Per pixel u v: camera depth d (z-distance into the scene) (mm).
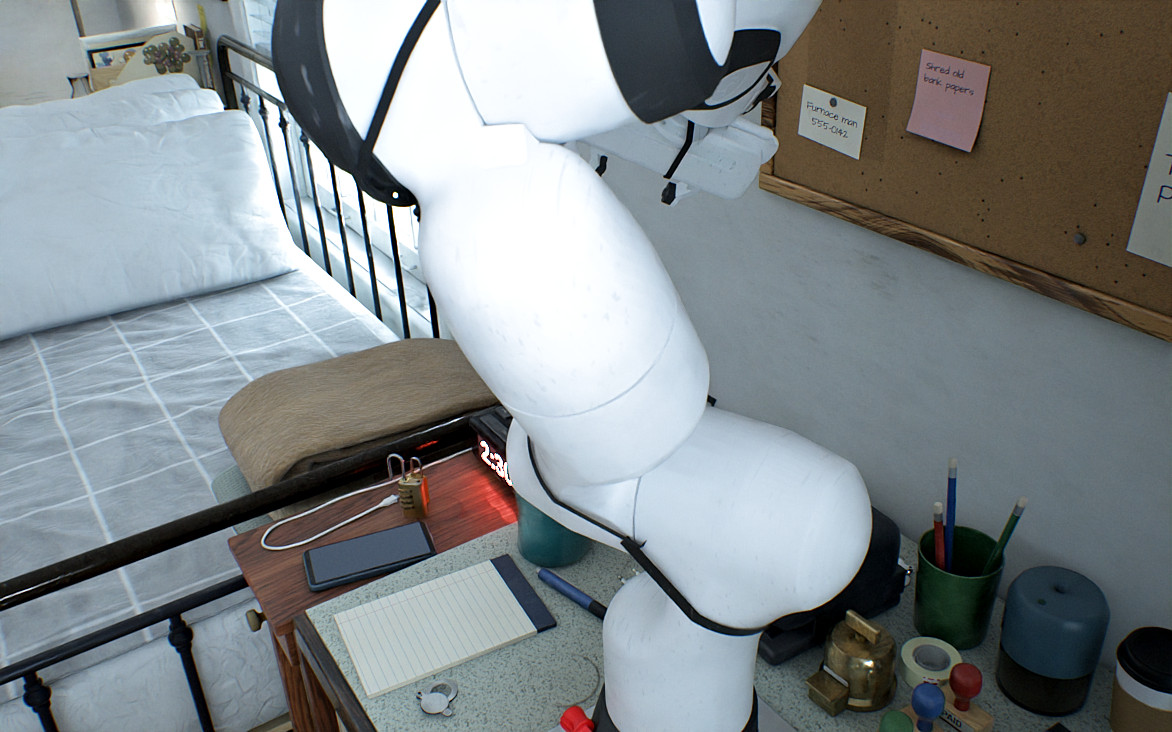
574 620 1068
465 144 459
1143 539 922
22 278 2120
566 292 448
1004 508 1049
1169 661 842
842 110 1061
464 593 1105
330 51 459
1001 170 921
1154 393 873
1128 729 869
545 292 444
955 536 1029
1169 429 871
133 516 1599
